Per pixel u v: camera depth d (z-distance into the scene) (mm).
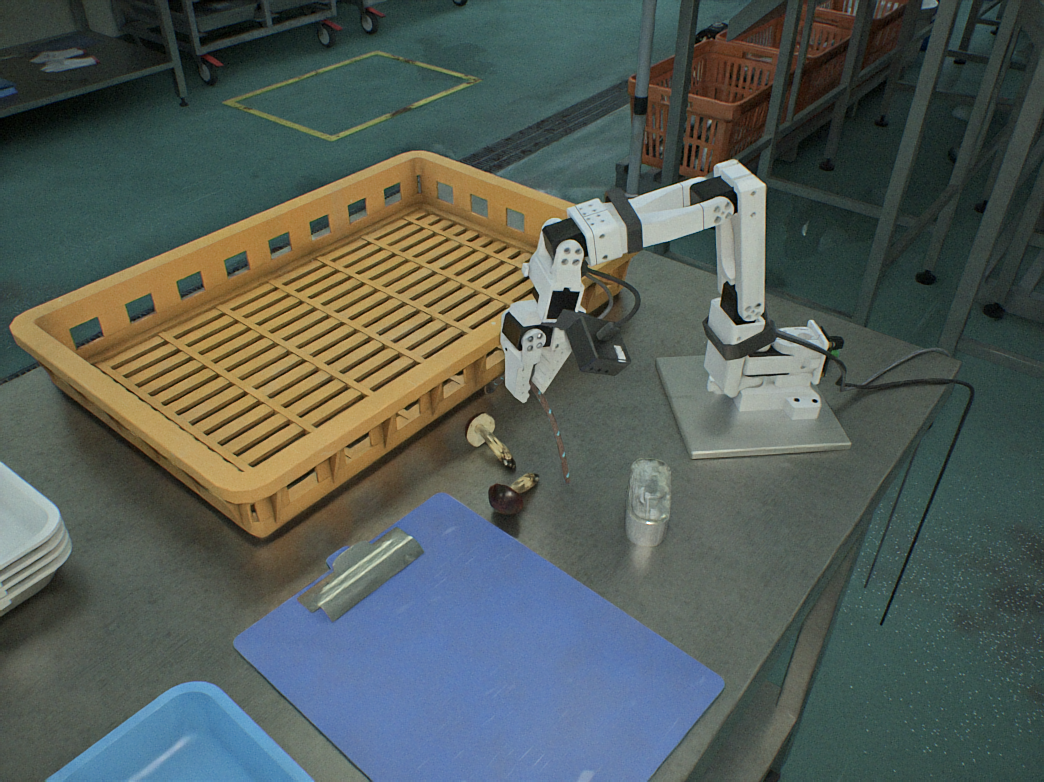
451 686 665
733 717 671
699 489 838
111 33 4377
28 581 700
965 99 3614
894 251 2288
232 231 1070
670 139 2361
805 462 869
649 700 657
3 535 742
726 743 1342
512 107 4007
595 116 3939
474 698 657
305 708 650
